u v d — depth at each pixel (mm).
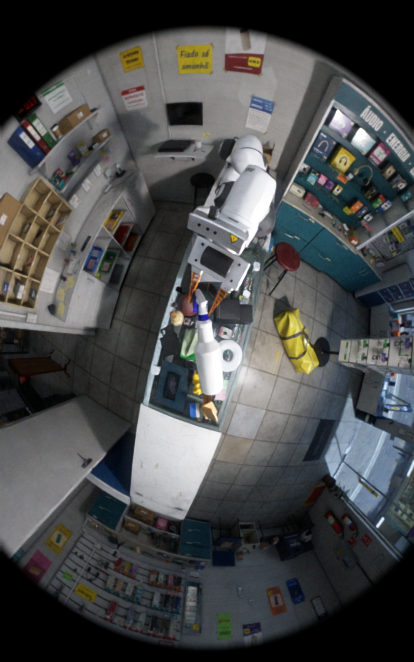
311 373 1837
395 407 1337
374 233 686
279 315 1731
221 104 414
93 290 1256
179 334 1352
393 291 989
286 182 937
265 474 1781
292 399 1825
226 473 1785
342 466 1755
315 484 1753
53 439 749
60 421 1010
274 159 827
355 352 1072
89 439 1094
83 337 1849
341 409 1813
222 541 1274
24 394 1788
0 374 1453
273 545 1248
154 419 884
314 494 1739
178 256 1886
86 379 1827
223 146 310
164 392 887
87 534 720
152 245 1893
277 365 1841
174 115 521
